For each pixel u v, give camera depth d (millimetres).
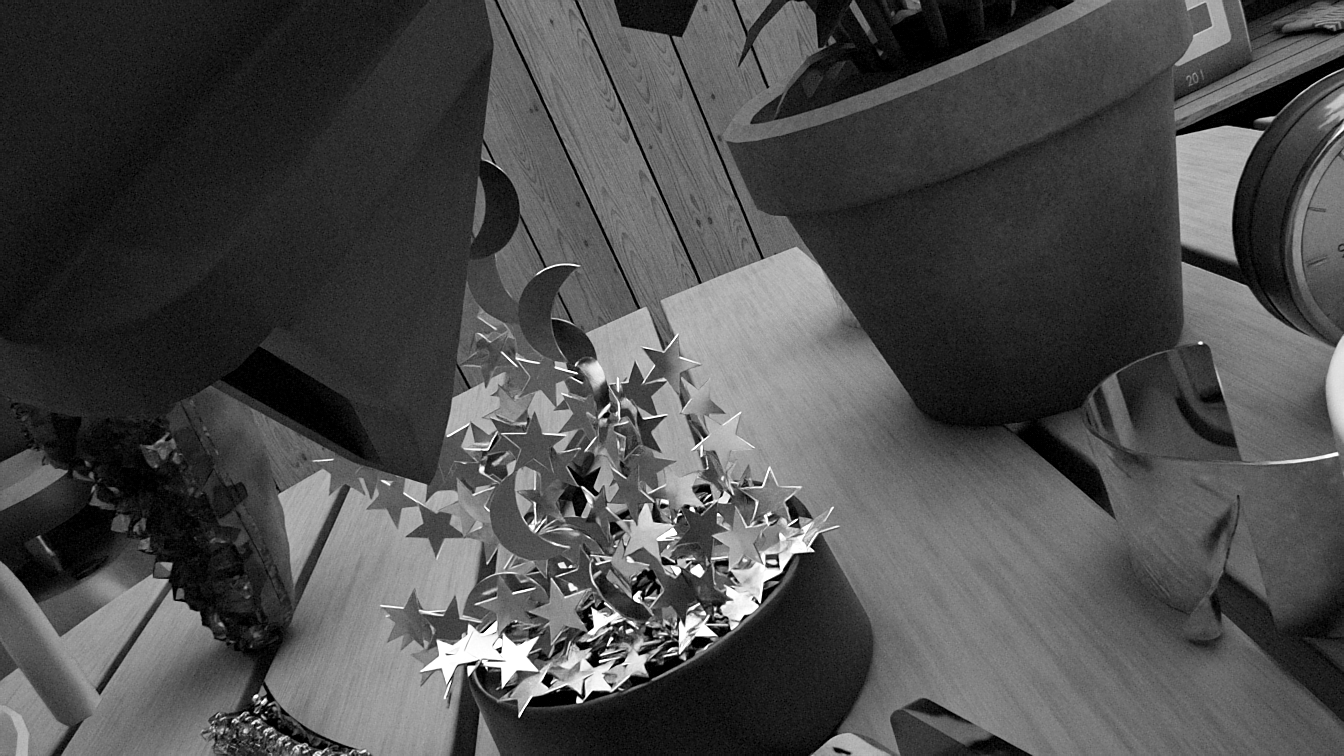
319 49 53
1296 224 222
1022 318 278
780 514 221
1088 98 247
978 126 247
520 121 1784
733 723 207
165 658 410
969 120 247
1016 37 242
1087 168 260
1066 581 230
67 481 1926
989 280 273
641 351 505
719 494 229
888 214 270
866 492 299
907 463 303
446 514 227
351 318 60
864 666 228
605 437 209
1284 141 228
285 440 1902
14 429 2252
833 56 295
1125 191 267
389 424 98
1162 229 280
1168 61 256
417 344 81
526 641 237
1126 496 205
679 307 545
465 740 284
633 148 1813
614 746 207
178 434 331
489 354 225
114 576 2019
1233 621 219
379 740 290
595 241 1851
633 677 214
